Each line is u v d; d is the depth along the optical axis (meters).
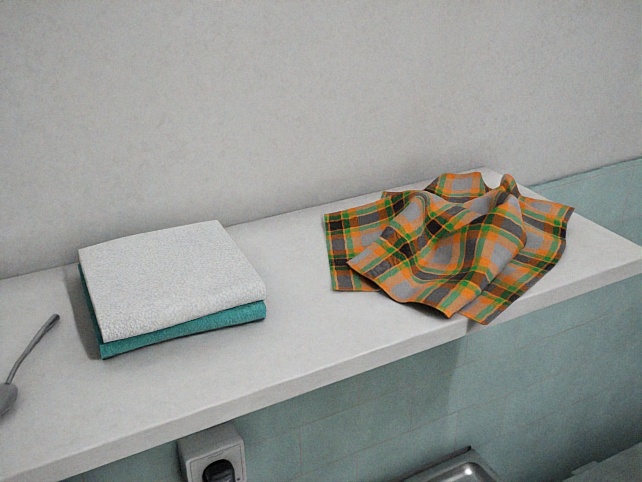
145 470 0.877
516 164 0.965
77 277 0.686
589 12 0.905
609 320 1.249
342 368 0.569
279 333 0.599
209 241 0.665
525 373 1.194
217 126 0.724
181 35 0.665
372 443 1.076
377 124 0.821
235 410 0.532
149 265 0.622
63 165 0.666
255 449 0.956
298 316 0.622
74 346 0.585
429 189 0.821
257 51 0.709
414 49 0.800
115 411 0.514
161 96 0.682
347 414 1.017
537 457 1.343
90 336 0.598
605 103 0.998
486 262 0.647
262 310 0.606
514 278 0.665
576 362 1.258
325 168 0.814
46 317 0.624
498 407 1.200
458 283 0.635
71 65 0.630
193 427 0.519
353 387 0.997
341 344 0.584
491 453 1.256
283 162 0.782
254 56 0.710
